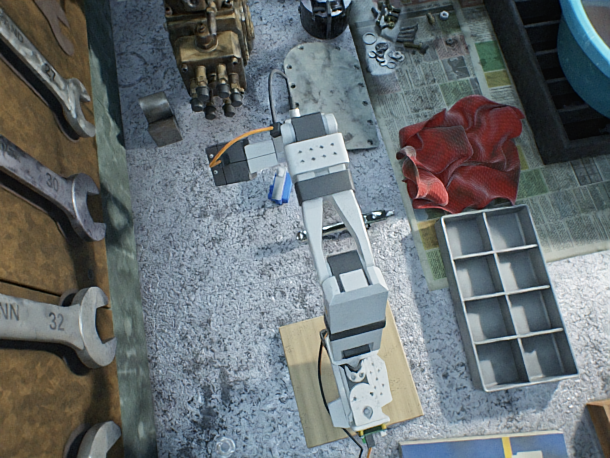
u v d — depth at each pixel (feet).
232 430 1.883
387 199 2.182
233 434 1.879
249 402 1.915
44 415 1.027
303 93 2.242
